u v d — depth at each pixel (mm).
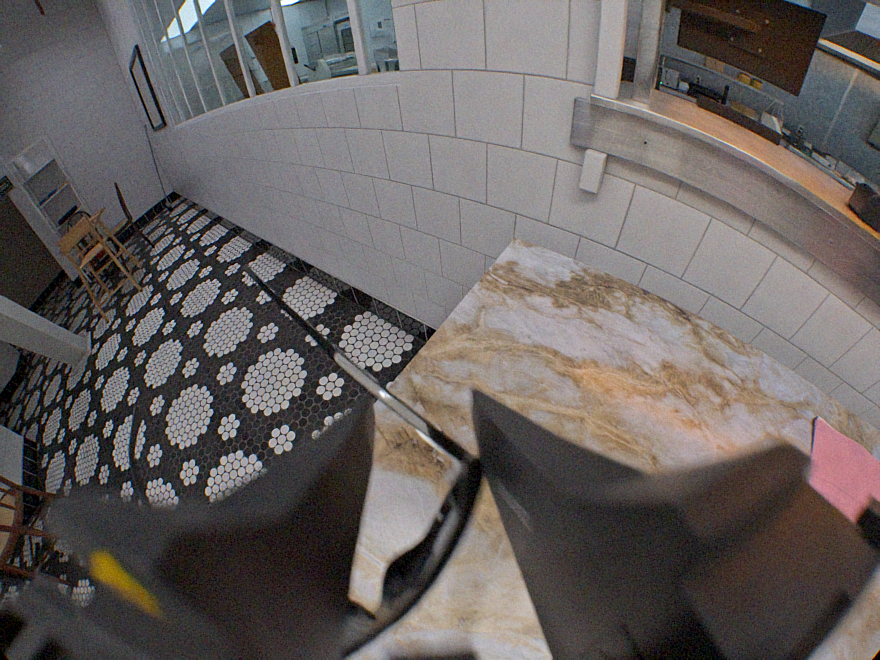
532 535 52
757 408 324
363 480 74
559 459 51
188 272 2021
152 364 1452
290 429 1185
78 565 580
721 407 341
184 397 1298
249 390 1314
